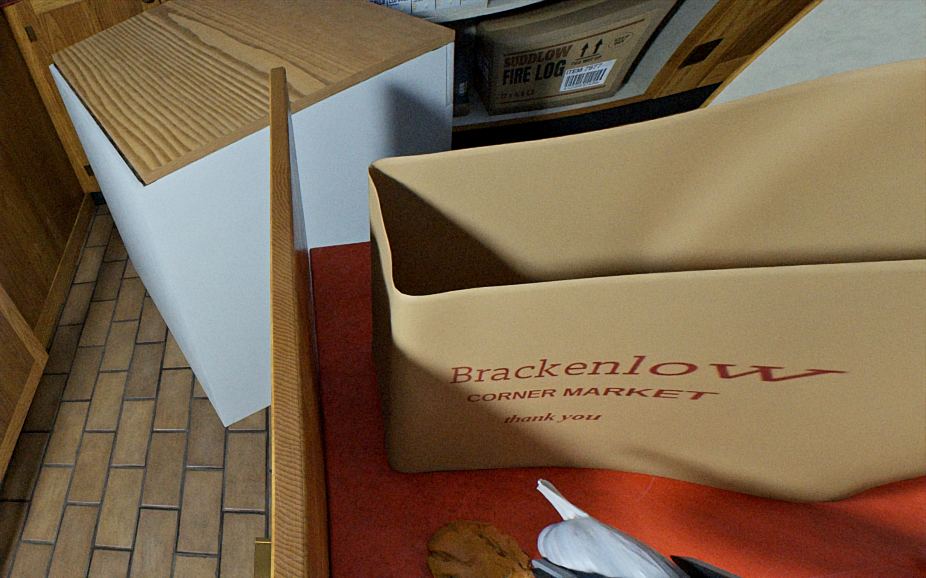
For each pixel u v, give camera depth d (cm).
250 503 123.8
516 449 52.1
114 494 136.1
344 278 80.9
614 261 54.5
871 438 42.3
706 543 48.0
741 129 45.0
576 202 50.4
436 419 50.5
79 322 184.6
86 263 206.8
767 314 36.0
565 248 54.4
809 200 44.6
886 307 35.0
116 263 201.0
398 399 49.4
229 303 112.6
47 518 137.2
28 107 186.6
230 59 108.2
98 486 139.0
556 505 37.5
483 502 53.5
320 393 69.4
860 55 52.8
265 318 118.9
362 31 99.4
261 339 122.7
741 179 47.2
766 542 48.1
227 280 108.5
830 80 43.0
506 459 53.3
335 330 74.9
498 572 47.5
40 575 127.2
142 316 177.0
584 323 38.7
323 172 99.7
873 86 42.9
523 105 168.3
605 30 150.3
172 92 106.0
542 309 38.5
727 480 48.6
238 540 118.9
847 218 43.4
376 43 94.5
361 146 98.9
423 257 59.0
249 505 123.6
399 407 50.2
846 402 40.4
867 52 52.6
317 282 82.0
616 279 35.4
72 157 212.4
